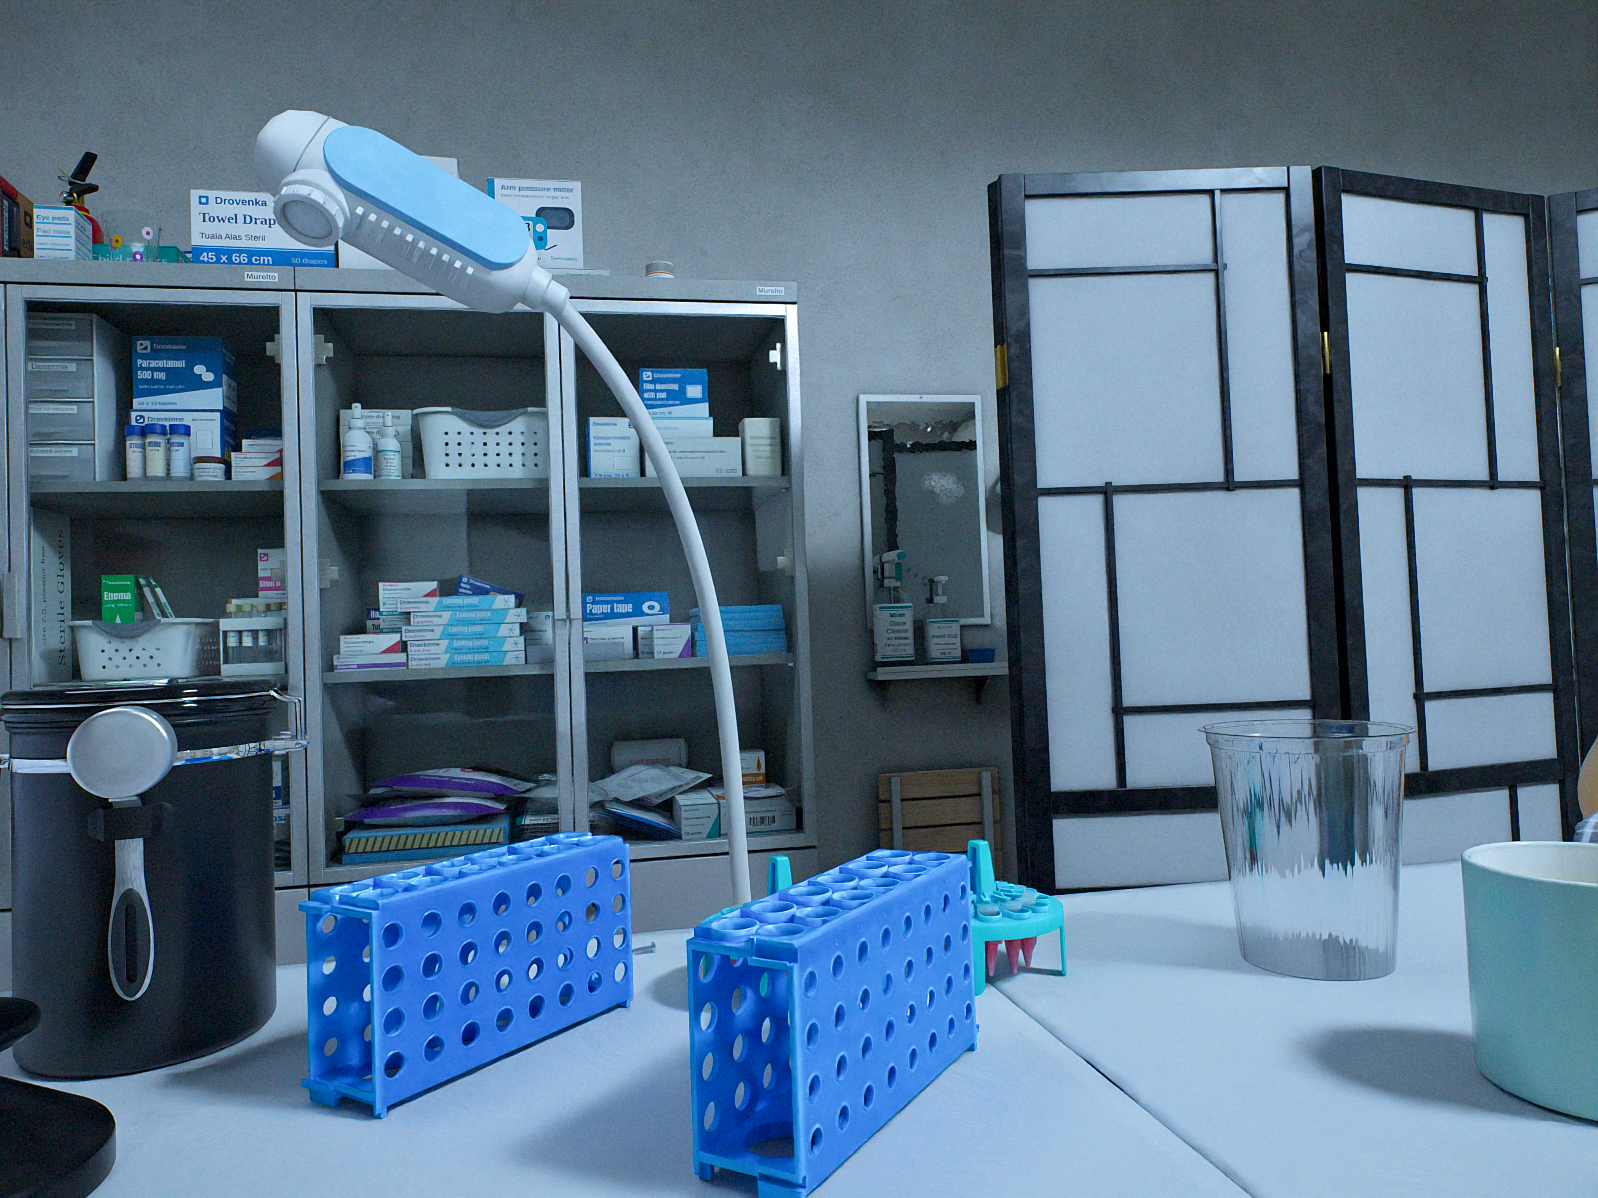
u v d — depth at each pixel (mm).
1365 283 1509
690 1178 410
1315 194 1490
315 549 1803
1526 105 2844
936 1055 483
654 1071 512
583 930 576
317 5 2265
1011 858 2484
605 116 2372
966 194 2530
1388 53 2769
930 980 481
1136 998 587
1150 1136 430
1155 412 1469
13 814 547
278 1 2250
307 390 1810
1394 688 1493
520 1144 443
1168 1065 497
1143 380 1470
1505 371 1592
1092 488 1457
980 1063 507
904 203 2499
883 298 2480
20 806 541
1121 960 654
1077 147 2590
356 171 808
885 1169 411
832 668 2420
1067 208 1476
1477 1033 472
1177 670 1457
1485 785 1530
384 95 2283
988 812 2425
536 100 2345
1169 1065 497
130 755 512
